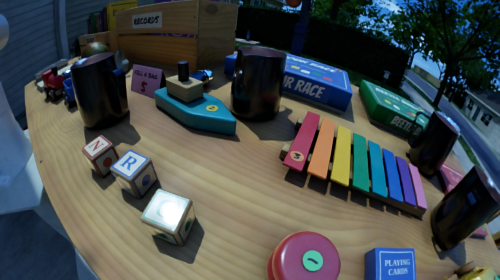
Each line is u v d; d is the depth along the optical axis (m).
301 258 0.105
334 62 4.581
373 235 0.149
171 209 0.128
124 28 0.455
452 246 0.091
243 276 0.121
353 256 0.133
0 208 0.112
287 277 0.094
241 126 0.281
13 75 1.030
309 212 0.173
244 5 4.685
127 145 0.222
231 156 0.228
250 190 0.191
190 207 0.135
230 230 0.153
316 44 4.527
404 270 0.094
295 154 0.210
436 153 0.195
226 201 0.177
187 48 0.402
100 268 0.100
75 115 0.265
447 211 0.118
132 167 0.154
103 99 0.217
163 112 0.293
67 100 0.268
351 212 0.173
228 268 0.125
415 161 0.239
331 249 0.109
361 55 4.061
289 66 0.398
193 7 0.331
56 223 0.341
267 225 0.160
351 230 0.156
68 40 1.725
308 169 0.193
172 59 0.443
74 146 0.205
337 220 0.166
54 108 0.281
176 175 0.195
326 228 0.159
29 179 0.199
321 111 0.354
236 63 0.260
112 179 0.176
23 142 0.221
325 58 4.644
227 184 0.194
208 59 0.456
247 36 2.798
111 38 0.522
